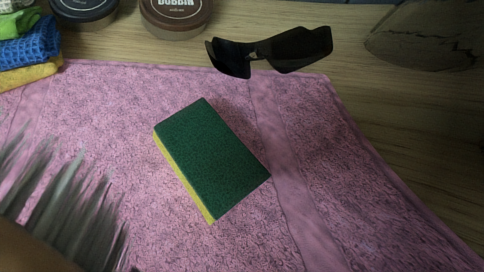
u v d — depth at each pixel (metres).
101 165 0.236
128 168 0.234
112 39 0.339
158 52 0.325
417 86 0.296
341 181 0.231
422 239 0.218
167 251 0.198
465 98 0.290
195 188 0.203
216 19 0.361
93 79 0.294
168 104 0.274
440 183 0.243
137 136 0.253
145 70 0.302
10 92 0.285
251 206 0.216
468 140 0.266
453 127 0.272
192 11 0.329
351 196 0.226
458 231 0.228
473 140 0.266
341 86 0.293
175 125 0.234
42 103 0.275
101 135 0.253
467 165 0.254
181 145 0.223
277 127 0.259
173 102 0.276
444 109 0.282
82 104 0.274
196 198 0.208
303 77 0.295
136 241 0.202
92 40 0.338
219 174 0.208
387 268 0.206
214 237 0.203
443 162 0.253
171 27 0.313
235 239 0.203
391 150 0.254
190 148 0.221
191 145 0.223
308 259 0.202
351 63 0.313
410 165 0.248
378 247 0.211
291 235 0.208
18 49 0.263
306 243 0.206
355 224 0.216
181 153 0.219
